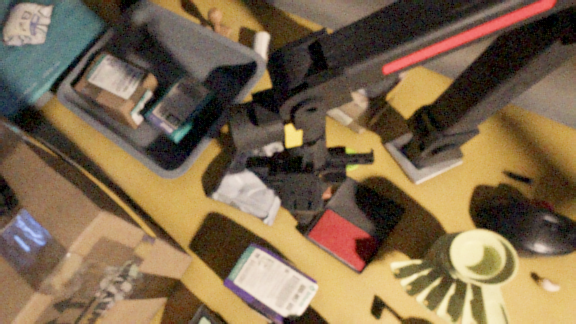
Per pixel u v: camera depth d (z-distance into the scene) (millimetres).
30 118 912
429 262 543
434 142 512
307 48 354
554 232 531
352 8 726
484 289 475
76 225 317
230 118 431
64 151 851
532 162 602
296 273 570
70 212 321
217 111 778
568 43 359
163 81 841
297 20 811
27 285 308
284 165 503
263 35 776
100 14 974
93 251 336
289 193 440
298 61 351
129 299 482
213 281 667
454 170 628
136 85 744
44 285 307
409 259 600
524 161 605
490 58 400
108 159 813
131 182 779
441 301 507
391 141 662
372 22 324
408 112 681
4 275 315
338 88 342
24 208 333
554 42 323
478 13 281
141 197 761
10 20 920
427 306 512
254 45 776
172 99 744
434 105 506
